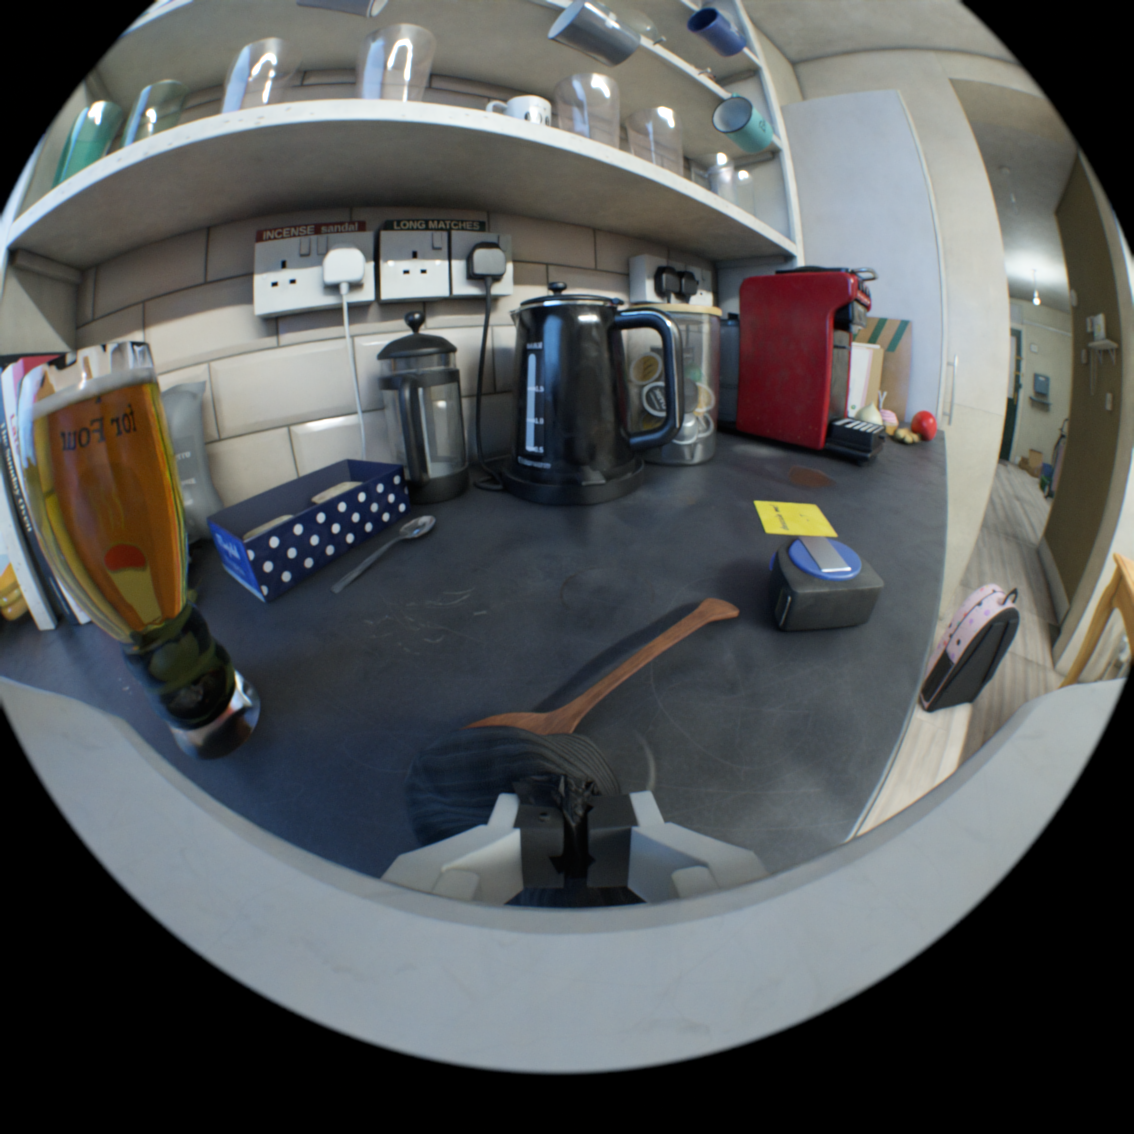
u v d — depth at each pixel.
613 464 0.408
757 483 0.431
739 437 0.659
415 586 0.259
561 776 0.060
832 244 0.890
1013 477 2.272
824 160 0.781
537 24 0.255
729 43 0.338
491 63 0.336
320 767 0.109
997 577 1.063
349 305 0.390
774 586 0.207
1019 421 2.527
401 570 0.279
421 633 0.210
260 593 0.216
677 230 0.553
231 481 0.357
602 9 0.200
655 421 0.533
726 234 0.543
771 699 0.145
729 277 0.747
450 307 0.477
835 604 0.173
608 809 0.054
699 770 0.117
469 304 0.490
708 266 0.753
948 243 0.752
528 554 0.304
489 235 0.436
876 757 0.091
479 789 0.071
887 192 0.650
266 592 0.219
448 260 0.431
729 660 0.177
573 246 0.557
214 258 0.279
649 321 0.379
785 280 0.498
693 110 0.451
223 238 0.277
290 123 0.155
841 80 0.758
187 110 0.153
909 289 0.716
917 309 0.713
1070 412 0.723
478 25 0.246
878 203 0.694
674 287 0.612
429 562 0.292
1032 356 2.097
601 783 0.074
